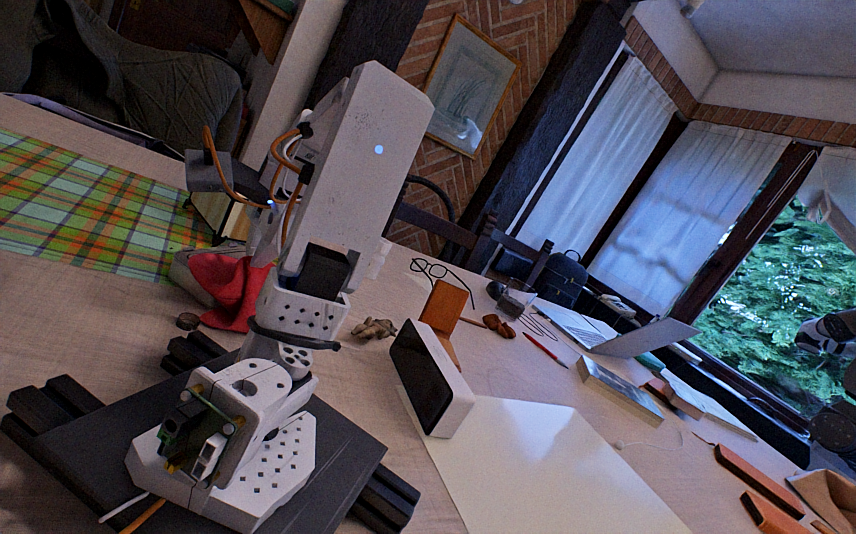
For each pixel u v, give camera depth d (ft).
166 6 9.141
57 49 3.197
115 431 0.760
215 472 0.630
